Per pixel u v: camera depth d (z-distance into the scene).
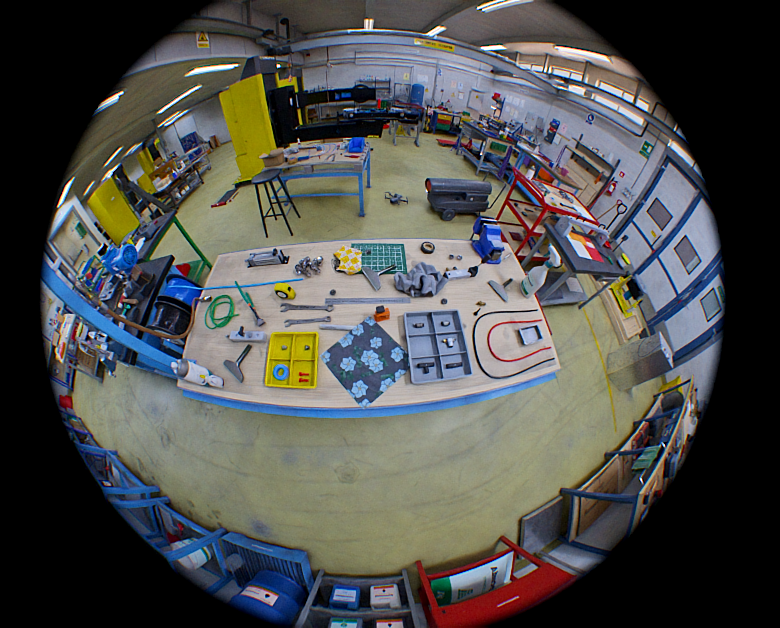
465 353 0.640
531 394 1.339
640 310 1.855
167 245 2.197
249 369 0.589
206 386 0.533
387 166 3.252
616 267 1.137
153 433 0.864
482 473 1.035
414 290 0.757
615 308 1.659
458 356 0.646
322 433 1.198
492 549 0.616
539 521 0.644
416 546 0.724
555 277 1.778
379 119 2.261
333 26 2.429
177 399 1.129
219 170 3.744
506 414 1.270
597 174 2.380
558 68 1.670
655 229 1.283
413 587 0.452
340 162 1.783
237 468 0.951
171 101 1.355
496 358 0.644
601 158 2.066
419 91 5.002
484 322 0.718
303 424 1.219
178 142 4.616
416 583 0.481
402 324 0.706
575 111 2.105
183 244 2.180
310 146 2.128
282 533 0.709
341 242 0.906
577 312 1.781
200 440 0.996
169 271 0.864
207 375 0.482
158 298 0.654
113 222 1.794
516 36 1.395
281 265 0.828
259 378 0.578
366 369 0.619
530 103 3.416
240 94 1.562
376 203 2.552
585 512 0.462
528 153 2.484
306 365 0.613
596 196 2.599
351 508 0.908
